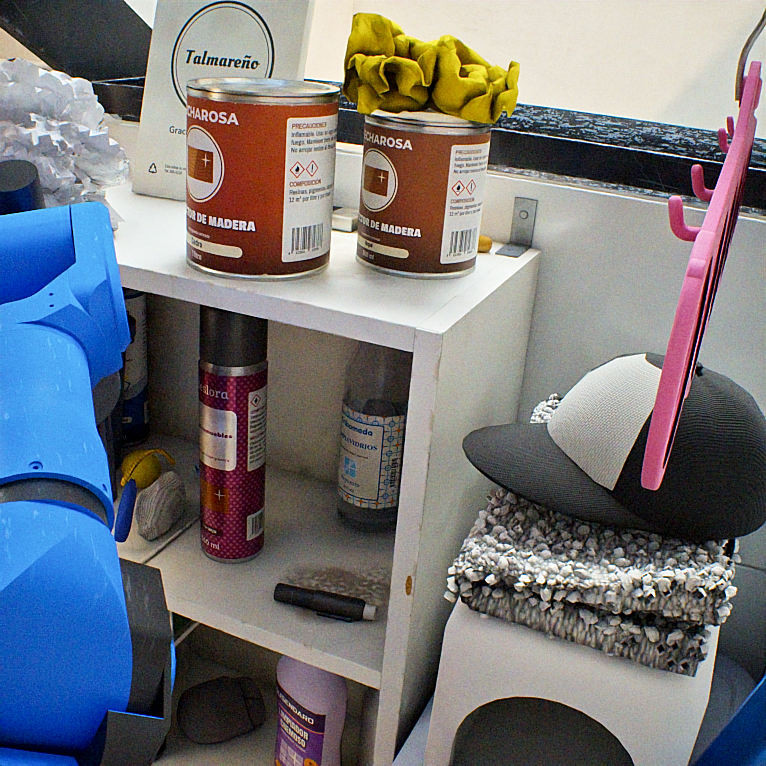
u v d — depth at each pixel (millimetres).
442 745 566
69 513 378
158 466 902
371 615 733
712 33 1488
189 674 1102
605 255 757
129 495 792
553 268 780
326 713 843
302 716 855
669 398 215
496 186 776
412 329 572
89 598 365
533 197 766
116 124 917
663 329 758
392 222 655
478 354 657
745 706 608
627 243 746
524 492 526
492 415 744
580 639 500
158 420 1022
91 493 397
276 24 785
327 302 602
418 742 681
